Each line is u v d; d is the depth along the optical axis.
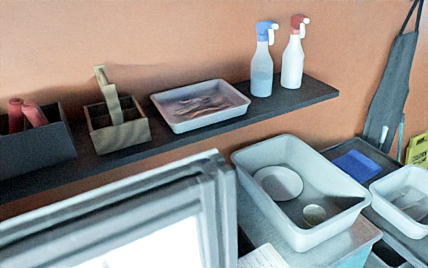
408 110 1.954
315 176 1.273
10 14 0.736
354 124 1.722
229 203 0.314
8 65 0.782
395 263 1.402
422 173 1.295
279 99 1.032
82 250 0.252
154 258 0.359
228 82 1.147
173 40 0.962
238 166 1.196
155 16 0.899
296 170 1.380
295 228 0.935
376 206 1.216
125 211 0.255
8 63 0.779
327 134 1.641
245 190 1.269
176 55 0.992
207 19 0.982
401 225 1.128
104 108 0.899
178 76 1.033
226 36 1.047
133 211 0.255
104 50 0.876
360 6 1.285
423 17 1.536
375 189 1.232
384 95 1.635
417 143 2.225
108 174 1.093
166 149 0.832
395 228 1.158
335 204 1.198
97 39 0.852
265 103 1.011
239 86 1.136
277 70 1.238
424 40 1.644
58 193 1.032
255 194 1.170
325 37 1.276
